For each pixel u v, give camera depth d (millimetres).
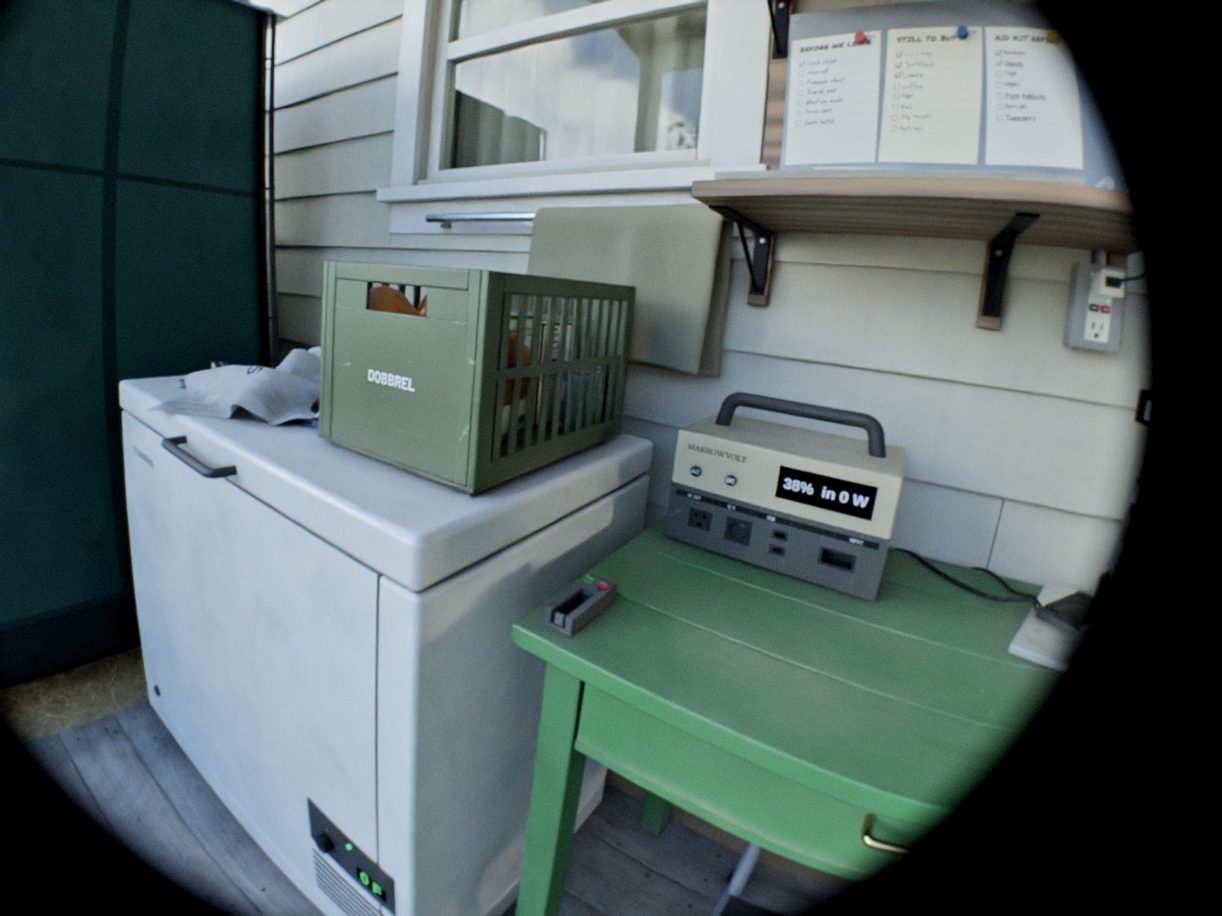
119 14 1170
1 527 1090
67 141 1133
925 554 806
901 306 819
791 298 921
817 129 856
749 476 734
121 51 1191
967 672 498
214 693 905
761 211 727
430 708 576
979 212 549
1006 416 737
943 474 788
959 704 450
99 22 1138
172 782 1015
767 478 719
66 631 1208
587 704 559
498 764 710
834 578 671
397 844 600
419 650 550
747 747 424
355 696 621
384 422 712
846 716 447
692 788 488
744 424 856
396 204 1501
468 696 630
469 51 1373
